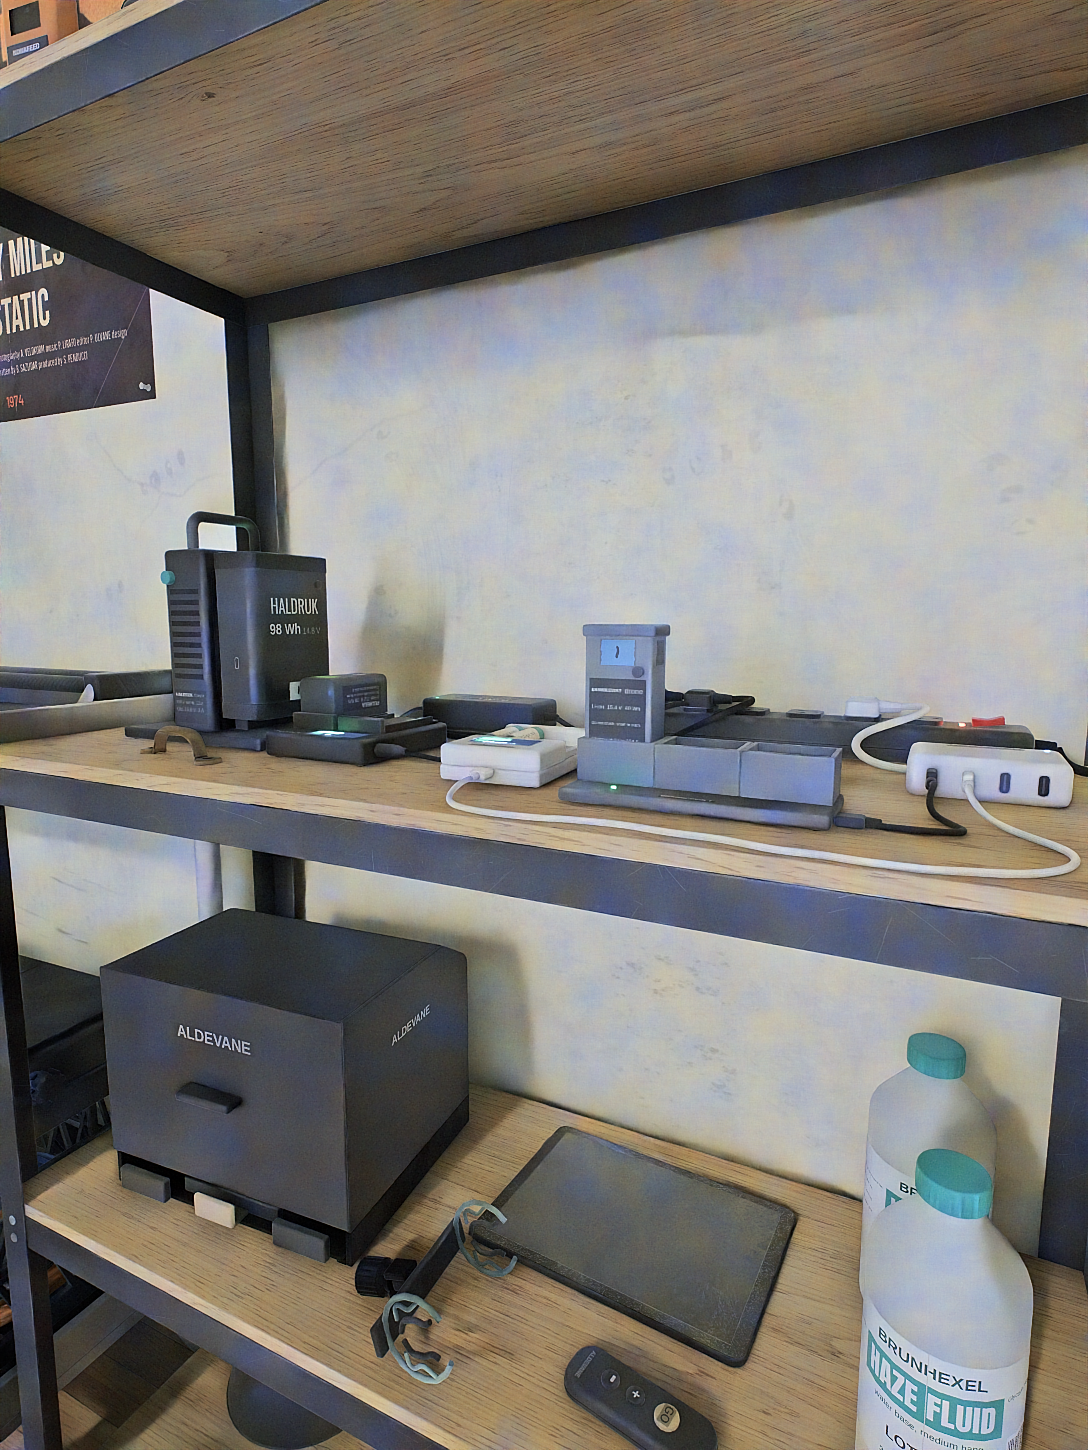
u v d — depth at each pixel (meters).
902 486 0.680
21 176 0.685
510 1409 0.556
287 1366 0.606
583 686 0.837
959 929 0.358
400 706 0.948
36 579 1.229
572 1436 0.538
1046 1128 0.694
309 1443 0.872
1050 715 0.653
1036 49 0.531
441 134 0.622
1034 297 0.623
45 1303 0.807
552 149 0.642
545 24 0.507
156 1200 0.753
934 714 0.692
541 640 0.853
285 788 0.544
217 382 1.013
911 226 0.655
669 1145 0.829
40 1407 0.776
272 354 0.968
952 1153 0.489
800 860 0.387
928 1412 0.455
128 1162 0.778
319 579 0.741
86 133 0.623
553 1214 0.724
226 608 0.686
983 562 0.661
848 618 0.713
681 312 0.745
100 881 1.252
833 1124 0.777
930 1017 0.725
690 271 0.737
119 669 1.169
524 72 0.551
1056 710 0.651
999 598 0.659
